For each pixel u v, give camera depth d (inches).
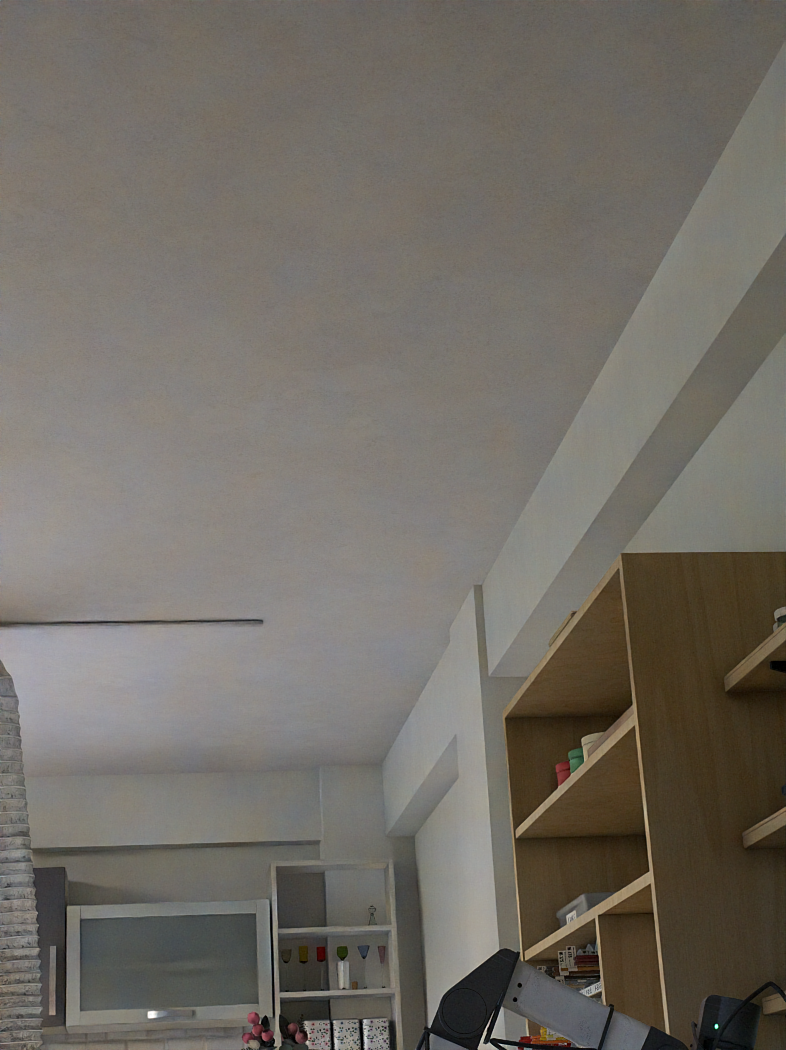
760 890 105.94
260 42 105.10
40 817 280.31
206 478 168.58
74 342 140.52
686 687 109.71
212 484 170.08
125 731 258.04
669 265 131.13
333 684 239.80
